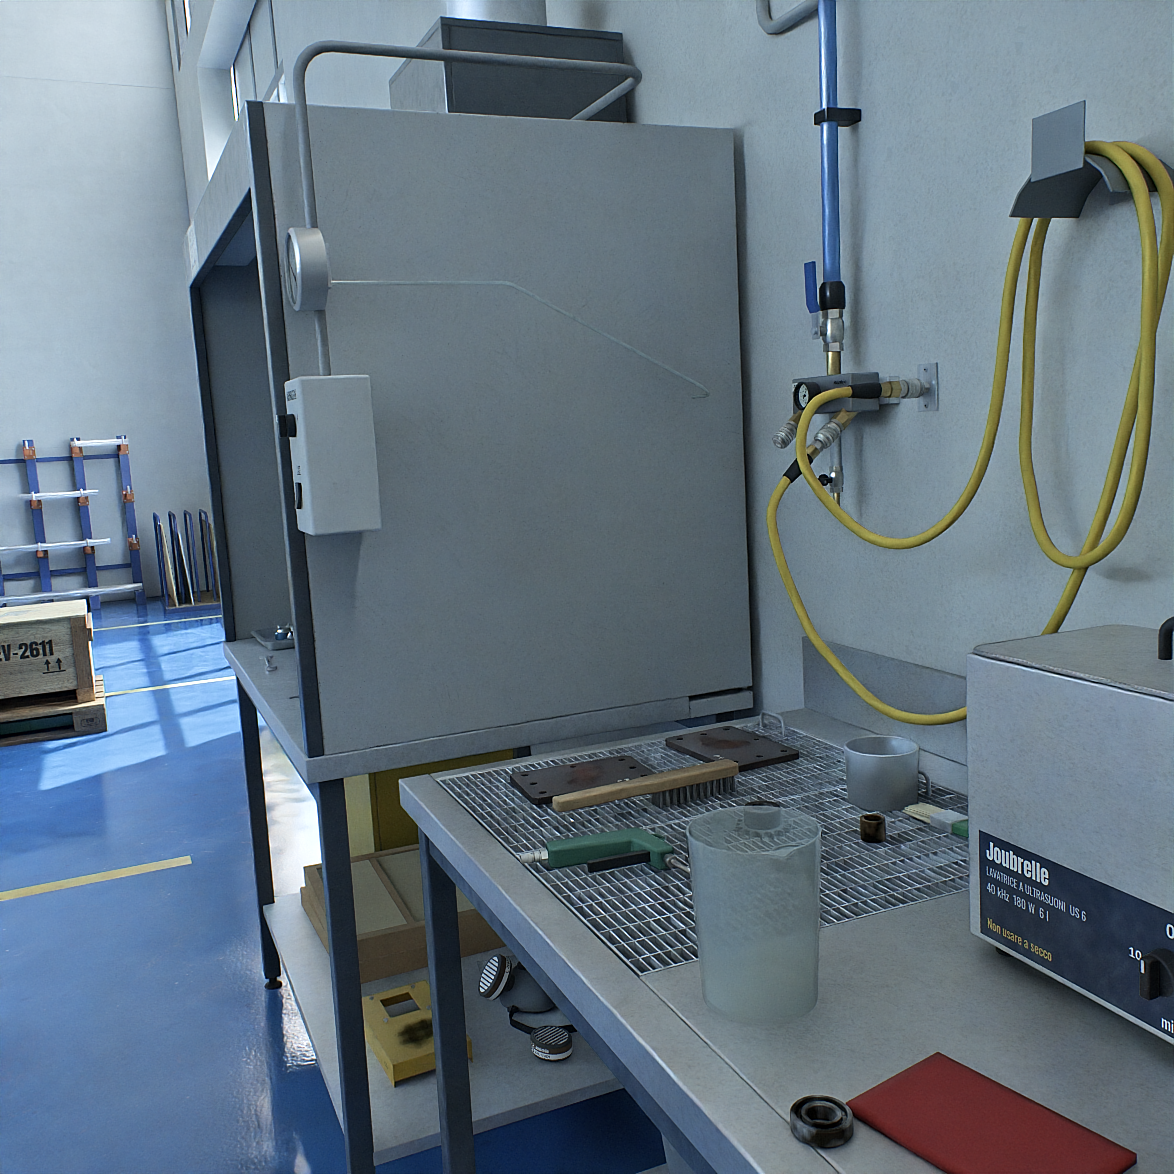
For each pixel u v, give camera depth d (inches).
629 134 72.91
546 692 74.69
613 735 107.29
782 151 72.48
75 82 394.75
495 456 71.60
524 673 73.93
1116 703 33.61
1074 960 36.23
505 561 72.60
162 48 404.17
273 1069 100.80
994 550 58.95
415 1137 75.35
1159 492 49.60
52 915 137.14
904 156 62.17
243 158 66.61
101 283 403.98
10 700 230.95
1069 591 51.20
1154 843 32.95
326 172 65.81
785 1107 31.92
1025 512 56.73
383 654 70.08
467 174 69.05
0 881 149.11
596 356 73.60
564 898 47.02
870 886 46.68
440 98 84.91
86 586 412.18
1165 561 49.69
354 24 167.43
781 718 68.54
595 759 65.79
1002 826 38.52
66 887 145.54
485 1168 85.76
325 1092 96.80
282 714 80.47
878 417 66.40
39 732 226.73
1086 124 51.18
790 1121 30.91
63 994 117.20
